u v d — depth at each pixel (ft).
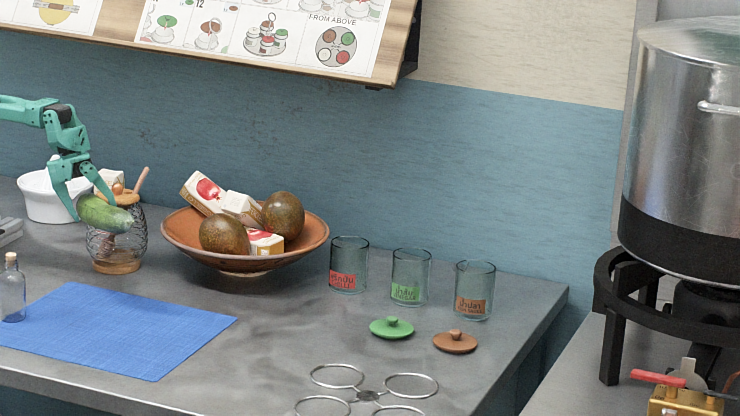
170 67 8.435
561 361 6.453
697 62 5.657
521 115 7.706
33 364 6.497
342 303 7.373
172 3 7.767
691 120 5.740
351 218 8.268
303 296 7.432
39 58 8.762
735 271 5.819
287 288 7.523
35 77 8.812
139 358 6.608
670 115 5.813
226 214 7.546
